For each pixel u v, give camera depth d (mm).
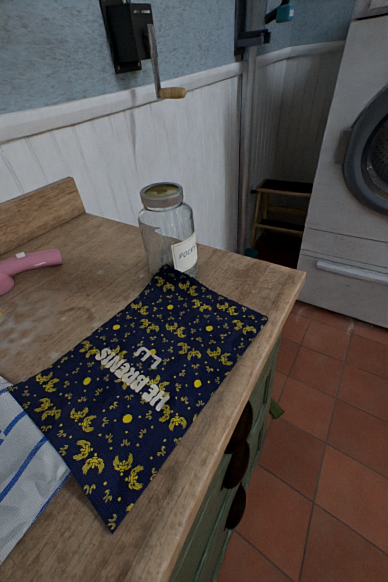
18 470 310
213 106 1260
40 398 370
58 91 698
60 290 551
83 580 255
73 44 702
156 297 509
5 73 607
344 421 1189
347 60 998
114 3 756
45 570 262
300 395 1280
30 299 538
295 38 1724
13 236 677
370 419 1190
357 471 1063
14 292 558
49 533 279
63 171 757
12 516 286
